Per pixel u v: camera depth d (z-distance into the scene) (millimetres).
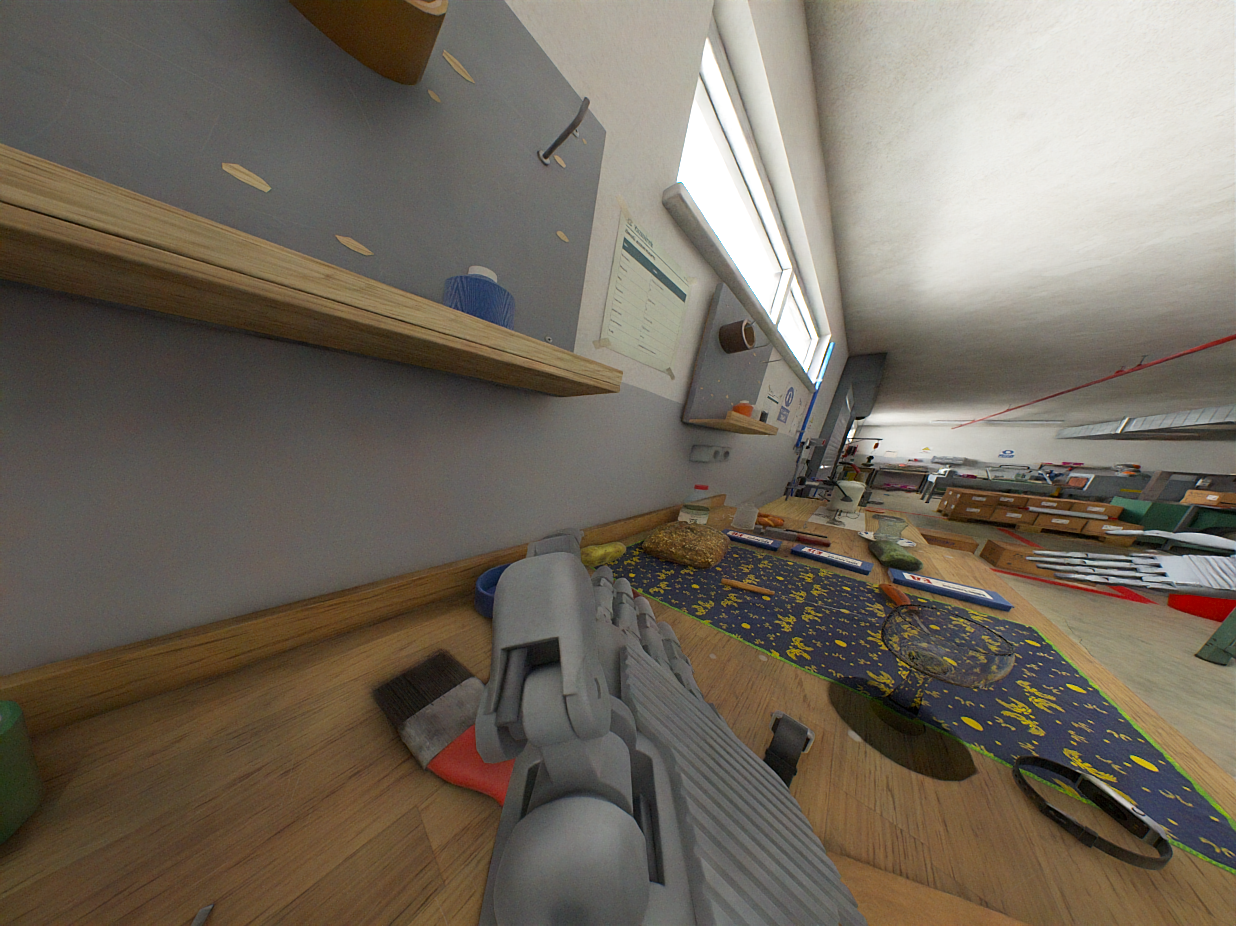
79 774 155
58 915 112
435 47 199
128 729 178
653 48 345
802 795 167
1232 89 610
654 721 58
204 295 130
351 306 148
